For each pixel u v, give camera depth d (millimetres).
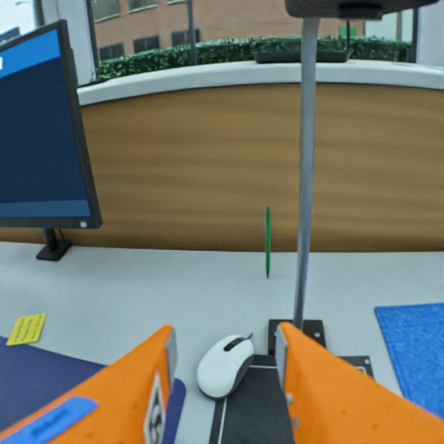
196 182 690
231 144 640
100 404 62
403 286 537
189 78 589
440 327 432
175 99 622
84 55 4005
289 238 703
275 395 397
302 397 72
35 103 475
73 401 61
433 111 521
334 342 460
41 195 554
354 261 626
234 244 737
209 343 492
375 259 621
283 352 95
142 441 62
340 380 69
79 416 56
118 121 663
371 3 111
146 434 65
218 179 678
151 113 643
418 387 357
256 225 706
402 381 371
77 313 573
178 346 492
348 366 75
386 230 647
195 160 669
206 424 373
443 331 423
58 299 612
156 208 737
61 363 465
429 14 2947
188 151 664
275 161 637
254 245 728
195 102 617
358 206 639
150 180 709
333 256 650
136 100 637
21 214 586
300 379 76
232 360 413
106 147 695
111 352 488
